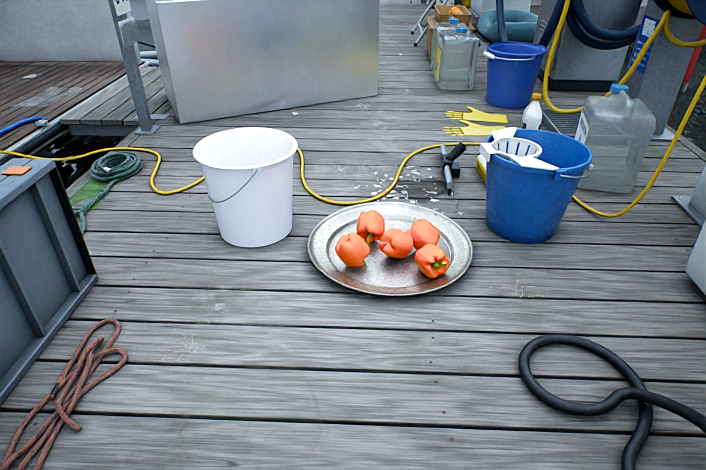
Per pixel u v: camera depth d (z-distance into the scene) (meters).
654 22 1.891
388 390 0.967
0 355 0.956
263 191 1.276
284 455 0.850
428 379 0.990
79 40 2.916
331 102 2.455
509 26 3.484
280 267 1.303
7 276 0.966
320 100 2.419
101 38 2.910
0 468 0.806
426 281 1.252
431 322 1.129
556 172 1.222
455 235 1.403
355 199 1.618
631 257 1.349
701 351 1.057
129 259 1.330
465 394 0.960
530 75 2.293
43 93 2.555
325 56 2.316
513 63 2.249
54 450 0.856
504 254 1.358
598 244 1.411
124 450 0.856
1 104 2.405
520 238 1.393
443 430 0.893
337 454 0.852
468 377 0.995
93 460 0.840
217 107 2.215
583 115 1.691
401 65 3.069
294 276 1.270
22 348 1.017
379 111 2.349
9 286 0.976
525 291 1.224
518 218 1.353
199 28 2.020
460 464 0.837
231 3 2.025
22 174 0.996
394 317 1.143
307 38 2.236
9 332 0.979
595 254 1.360
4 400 0.938
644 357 1.042
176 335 1.090
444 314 1.152
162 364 1.029
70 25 2.870
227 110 2.242
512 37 3.504
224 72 2.151
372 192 1.658
